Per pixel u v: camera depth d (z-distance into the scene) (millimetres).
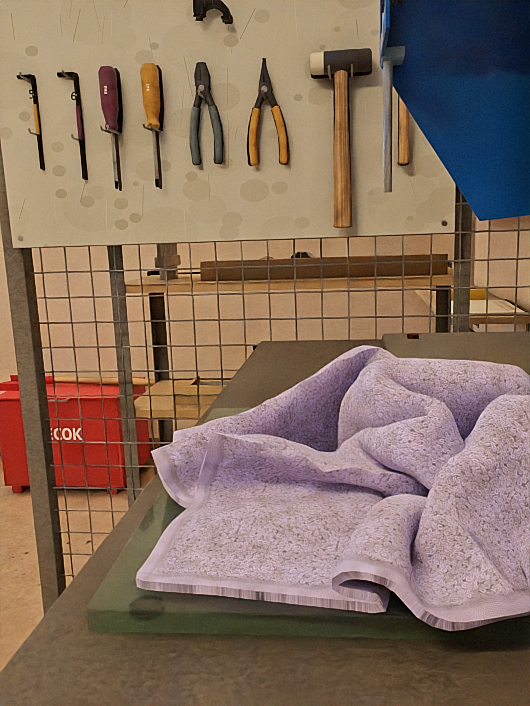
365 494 334
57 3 1157
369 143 1134
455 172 726
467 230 1207
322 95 1129
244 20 1122
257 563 290
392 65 693
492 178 722
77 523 2365
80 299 2925
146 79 1128
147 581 279
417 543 280
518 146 712
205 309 2859
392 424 332
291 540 303
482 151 718
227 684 240
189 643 264
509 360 646
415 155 1128
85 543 2211
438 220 1144
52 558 1396
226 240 1199
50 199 1227
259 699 232
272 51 1125
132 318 2911
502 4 688
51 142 1206
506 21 691
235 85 1144
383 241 2705
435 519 273
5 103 1203
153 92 1133
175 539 308
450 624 242
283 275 1307
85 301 2924
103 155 1198
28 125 1205
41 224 1238
